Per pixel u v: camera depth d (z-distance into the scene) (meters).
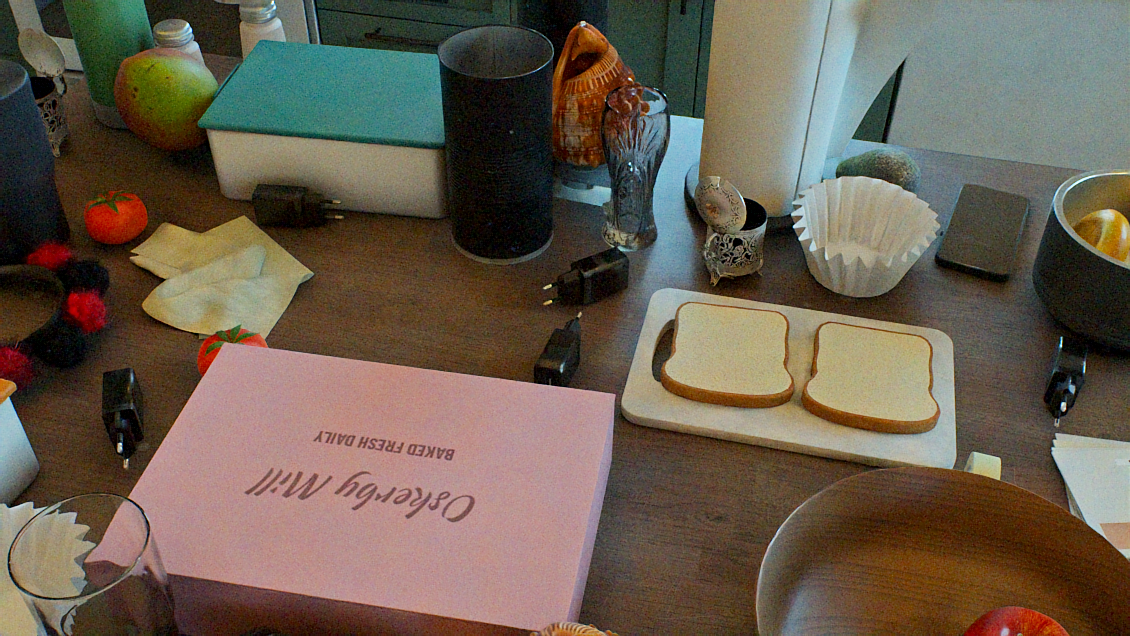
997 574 0.791
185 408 0.831
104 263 1.068
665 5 2.391
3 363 0.907
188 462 0.791
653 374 0.972
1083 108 2.339
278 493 0.772
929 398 0.923
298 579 0.720
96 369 0.960
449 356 0.983
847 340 0.975
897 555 0.802
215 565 0.726
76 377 0.952
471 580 0.722
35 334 0.937
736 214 0.989
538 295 1.048
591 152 1.103
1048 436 0.927
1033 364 0.993
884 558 0.800
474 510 0.765
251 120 1.091
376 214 1.138
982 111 2.391
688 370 0.941
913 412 0.910
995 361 0.994
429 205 1.120
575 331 0.963
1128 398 0.963
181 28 1.196
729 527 0.848
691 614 0.789
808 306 1.045
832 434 0.908
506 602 0.710
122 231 1.067
